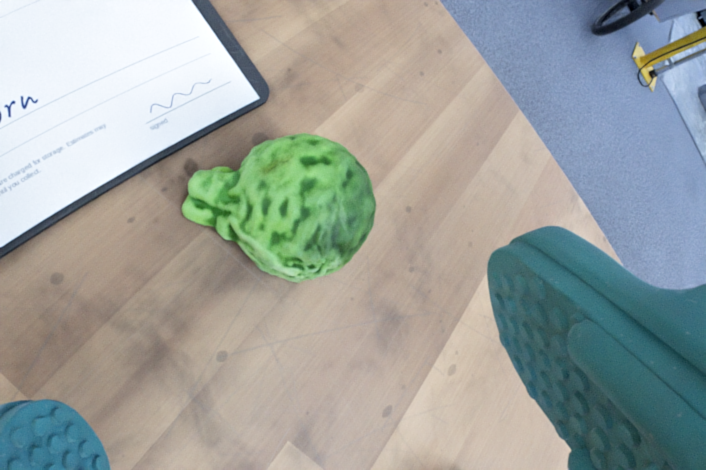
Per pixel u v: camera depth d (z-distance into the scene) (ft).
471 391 0.682
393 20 0.758
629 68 7.819
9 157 0.404
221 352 0.495
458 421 0.656
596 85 6.780
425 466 0.608
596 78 6.843
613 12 7.032
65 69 0.448
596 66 6.954
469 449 0.657
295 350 0.542
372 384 0.590
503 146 0.851
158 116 0.496
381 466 0.572
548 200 0.897
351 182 0.426
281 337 0.536
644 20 9.166
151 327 0.460
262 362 0.517
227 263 0.519
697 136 9.518
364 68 0.698
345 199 0.416
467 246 0.741
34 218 0.407
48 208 0.416
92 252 0.443
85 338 0.423
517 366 0.209
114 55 0.481
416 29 0.786
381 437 0.581
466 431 0.661
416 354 0.639
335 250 0.429
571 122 6.034
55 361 0.403
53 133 0.431
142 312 0.459
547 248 0.167
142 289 0.463
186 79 0.523
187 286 0.490
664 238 7.104
